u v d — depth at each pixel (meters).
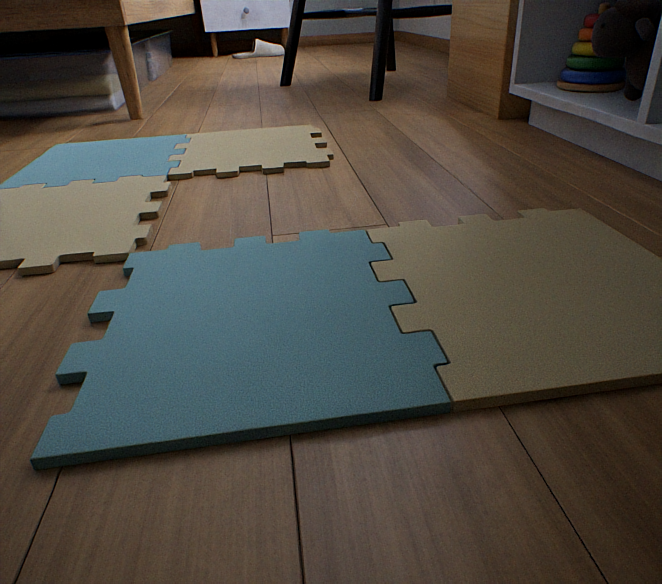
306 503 0.284
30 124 1.305
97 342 0.413
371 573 0.247
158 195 0.751
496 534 0.262
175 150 0.955
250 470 0.305
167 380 0.367
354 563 0.252
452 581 0.242
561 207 0.646
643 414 0.330
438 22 2.447
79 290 0.513
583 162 0.806
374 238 0.565
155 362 0.386
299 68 2.109
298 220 0.649
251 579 0.248
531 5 0.950
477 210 0.650
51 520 0.282
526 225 0.577
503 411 0.339
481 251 0.525
